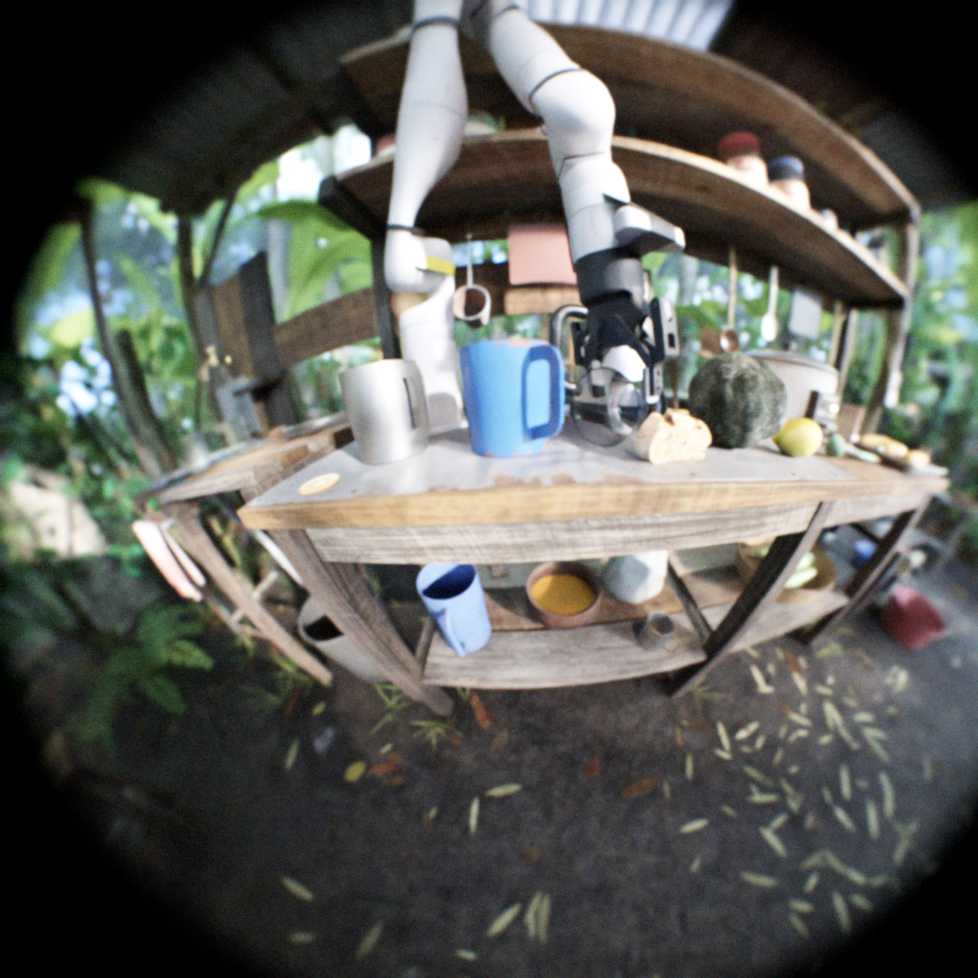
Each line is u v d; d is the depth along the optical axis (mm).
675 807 328
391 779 417
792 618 477
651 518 232
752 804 265
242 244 3294
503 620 622
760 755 365
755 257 345
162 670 388
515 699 661
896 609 435
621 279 173
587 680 465
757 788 294
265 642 729
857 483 179
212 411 586
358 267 2897
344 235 1186
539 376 219
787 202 155
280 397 618
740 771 351
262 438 686
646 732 525
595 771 452
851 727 287
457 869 241
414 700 633
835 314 350
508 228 352
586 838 305
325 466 288
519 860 268
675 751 457
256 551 1185
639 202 295
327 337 545
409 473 230
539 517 194
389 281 269
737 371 217
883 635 459
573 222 159
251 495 229
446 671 493
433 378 349
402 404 246
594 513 193
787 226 208
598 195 130
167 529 641
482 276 503
